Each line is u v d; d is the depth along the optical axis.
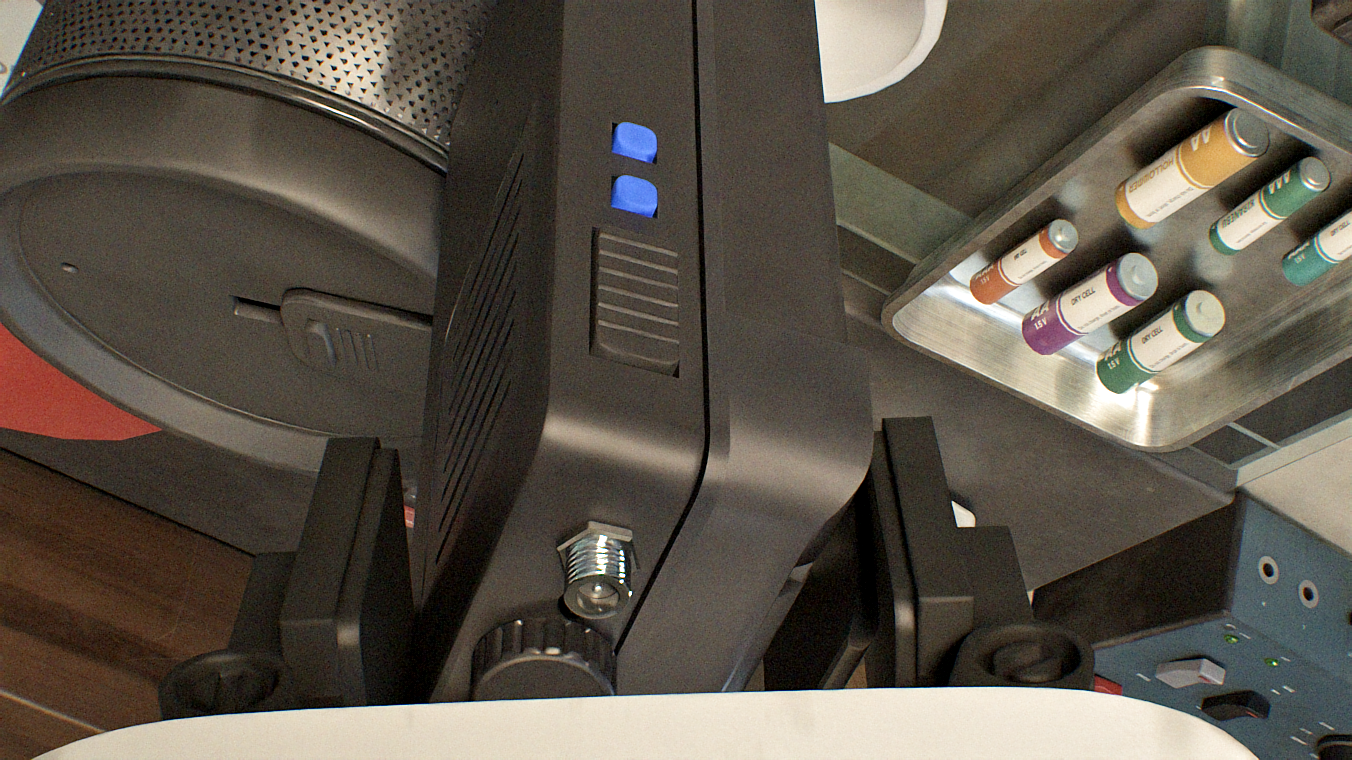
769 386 0.228
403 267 0.350
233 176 0.329
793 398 0.228
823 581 0.249
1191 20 0.853
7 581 1.001
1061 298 0.686
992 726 0.175
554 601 0.229
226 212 0.349
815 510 0.226
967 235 0.655
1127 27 0.837
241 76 0.336
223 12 0.341
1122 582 1.065
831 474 0.226
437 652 0.240
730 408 0.225
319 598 0.219
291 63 0.337
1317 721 1.076
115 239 0.365
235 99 0.334
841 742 0.173
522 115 0.271
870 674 0.253
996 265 0.681
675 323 0.228
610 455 0.217
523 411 0.226
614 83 0.255
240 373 0.396
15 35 0.718
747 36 0.274
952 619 0.216
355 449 0.246
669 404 0.222
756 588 0.232
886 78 0.527
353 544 0.230
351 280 0.358
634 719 0.177
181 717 0.206
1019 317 0.716
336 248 0.350
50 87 0.346
